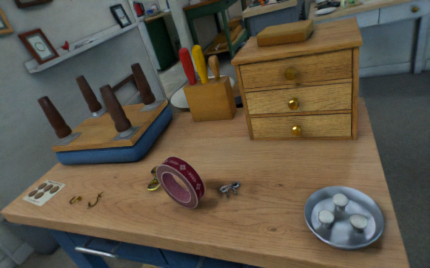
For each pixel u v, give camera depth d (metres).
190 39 3.970
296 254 0.371
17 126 1.694
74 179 0.720
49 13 1.918
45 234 1.626
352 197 0.415
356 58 0.454
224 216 0.465
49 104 0.724
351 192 0.416
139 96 2.787
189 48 3.941
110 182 0.658
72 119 2.052
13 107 1.677
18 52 1.717
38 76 1.826
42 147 1.832
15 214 0.659
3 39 1.644
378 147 1.660
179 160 0.467
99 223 0.542
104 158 0.718
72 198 0.640
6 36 1.659
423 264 1.057
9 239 1.633
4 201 1.615
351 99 0.496
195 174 0.461
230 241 0.419
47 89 1.880
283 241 0.393
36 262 1.657
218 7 3.638
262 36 0.554
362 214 0.390
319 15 1.833
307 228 0.400
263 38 0.555
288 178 0.498
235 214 0.462
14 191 1.665
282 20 1.950
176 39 4.985
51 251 1.667
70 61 2.056
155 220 0.504
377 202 0.404
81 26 2.161
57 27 1.969
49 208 0.637
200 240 0.436
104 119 0.843
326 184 0.461
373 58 2.363
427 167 1.435
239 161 0.583
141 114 0.790
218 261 0.524
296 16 1.904
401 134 1.700
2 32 1.618
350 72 0.470
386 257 0.336
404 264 0.324
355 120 0.514
